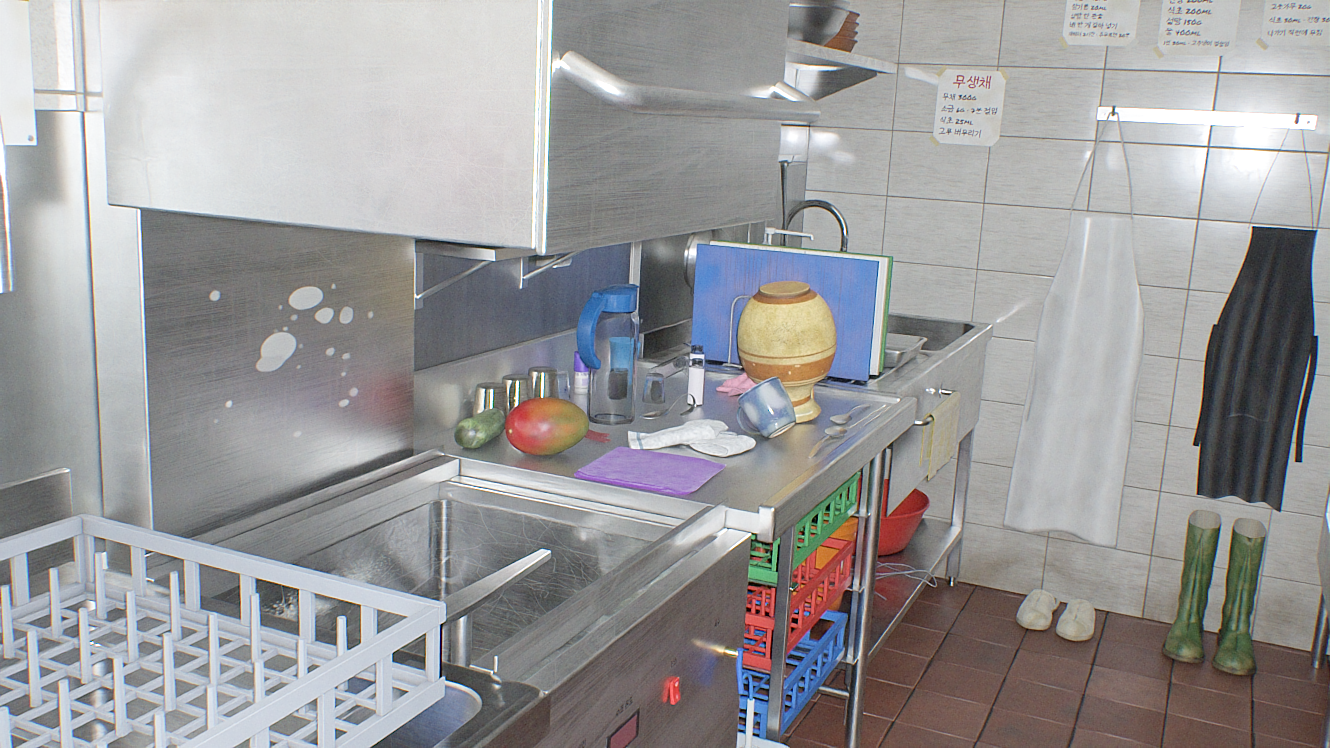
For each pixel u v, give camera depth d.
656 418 2.367
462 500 2.017
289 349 1.720
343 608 1.830
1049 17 3.553
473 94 1.172
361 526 1.853
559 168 1.171
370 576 1.880
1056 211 3.636
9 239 1.043
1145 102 3.484
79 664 1.225
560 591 1.958
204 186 1.335
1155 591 3.702
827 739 2.902
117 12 1.345
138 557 1.358
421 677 1.212
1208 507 3.597
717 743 1.829
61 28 1.422
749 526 1.850
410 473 1.951
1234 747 2.964
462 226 1.203
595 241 1.258
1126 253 3.531
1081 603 3.619
